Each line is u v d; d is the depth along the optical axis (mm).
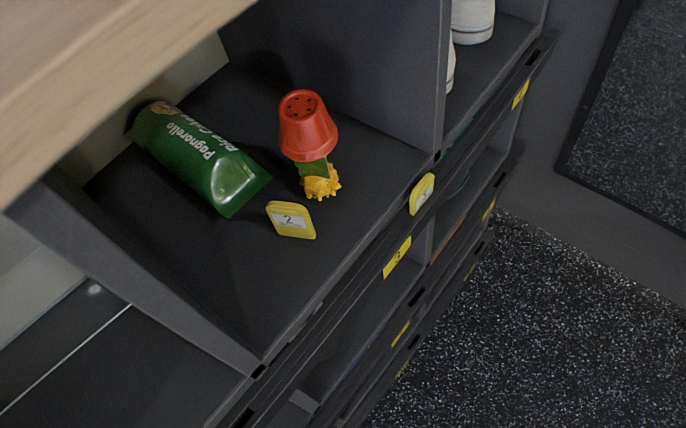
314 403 574
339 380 620
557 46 671
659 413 834
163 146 437
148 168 508
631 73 596
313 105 337
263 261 412
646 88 595
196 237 440
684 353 889
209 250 429
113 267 182
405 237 431
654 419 830
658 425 822
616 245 914
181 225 452
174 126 440
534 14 541
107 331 397
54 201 144
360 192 438
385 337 665
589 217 914
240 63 584
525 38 535
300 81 516
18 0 124
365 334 647
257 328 376
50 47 98
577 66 672
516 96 520
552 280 1049
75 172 496
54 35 102
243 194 422
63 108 104
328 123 352
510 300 1040
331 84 477
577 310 997
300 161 364
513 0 547
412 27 336
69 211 151
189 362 368
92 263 171
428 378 974
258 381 375
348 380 638
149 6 108
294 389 390
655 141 648
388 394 969
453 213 736
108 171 517
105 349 386
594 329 964
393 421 934
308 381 621
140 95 517
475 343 999
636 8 520
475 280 1084
